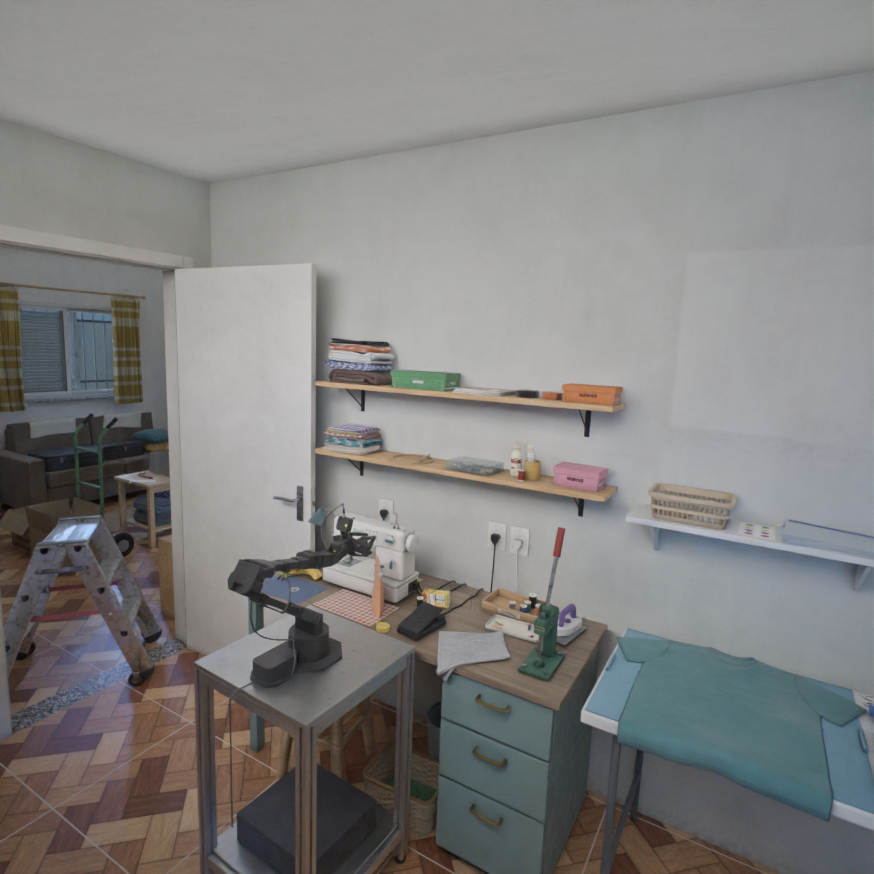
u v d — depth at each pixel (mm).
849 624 1759
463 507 2428
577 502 2165
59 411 6067
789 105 1690
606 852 1653
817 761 1432
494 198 2199
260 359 2677
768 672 1825
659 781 2124
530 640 1955
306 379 2561
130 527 5177
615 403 1928
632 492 2055
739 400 1845
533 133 2093
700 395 1903
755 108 1734
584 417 2114
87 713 2626
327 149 2402
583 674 1929
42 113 2123
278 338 2610
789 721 1564
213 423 2879
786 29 1402
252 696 1547
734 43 1473
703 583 1965
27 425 5623
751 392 1825
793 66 1578
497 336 2258
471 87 1779
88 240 2507
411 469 2316
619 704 1640
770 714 1605
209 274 2768
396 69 1680
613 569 2123
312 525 2667
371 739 2405
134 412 6791
